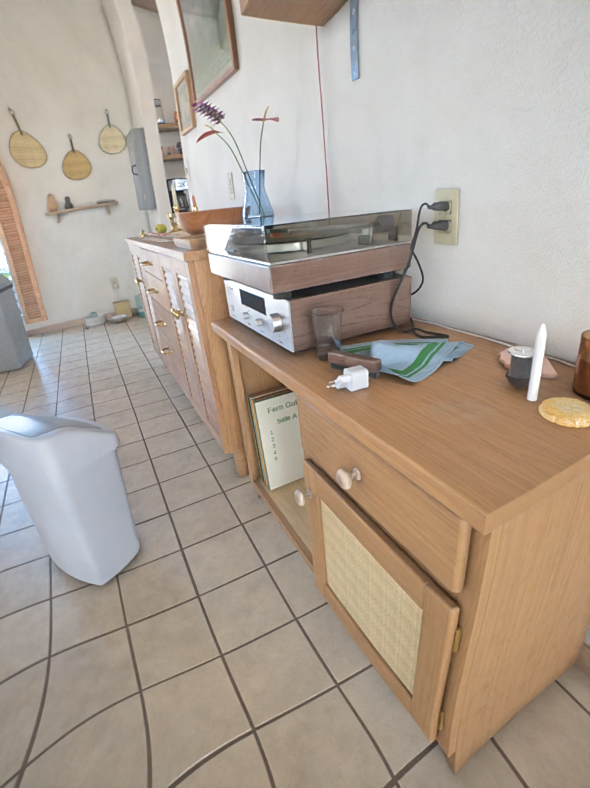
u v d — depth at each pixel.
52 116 3.565
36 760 0.825
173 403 2.318
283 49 1.258
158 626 1.063
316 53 1.120
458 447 0.524
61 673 0.949
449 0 0.753
